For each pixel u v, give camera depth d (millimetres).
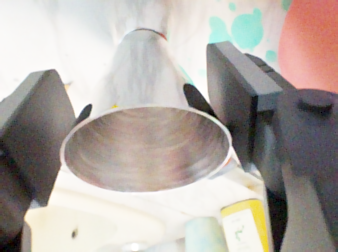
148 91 56
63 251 530
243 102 51
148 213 370
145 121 101
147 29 98
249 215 346
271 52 157
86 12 126
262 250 316
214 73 72
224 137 70
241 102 53
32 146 56
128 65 69
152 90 57
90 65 152
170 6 114
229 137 65
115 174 86
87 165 78
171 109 100
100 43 141
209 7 131
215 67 70
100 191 293
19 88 63
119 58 76
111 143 90
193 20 136
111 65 75
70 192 281
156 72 65
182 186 87
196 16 134
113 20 108
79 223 535
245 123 52
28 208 53
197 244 383
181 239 482
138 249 442
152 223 380
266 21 141
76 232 522
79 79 159
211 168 81
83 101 175
